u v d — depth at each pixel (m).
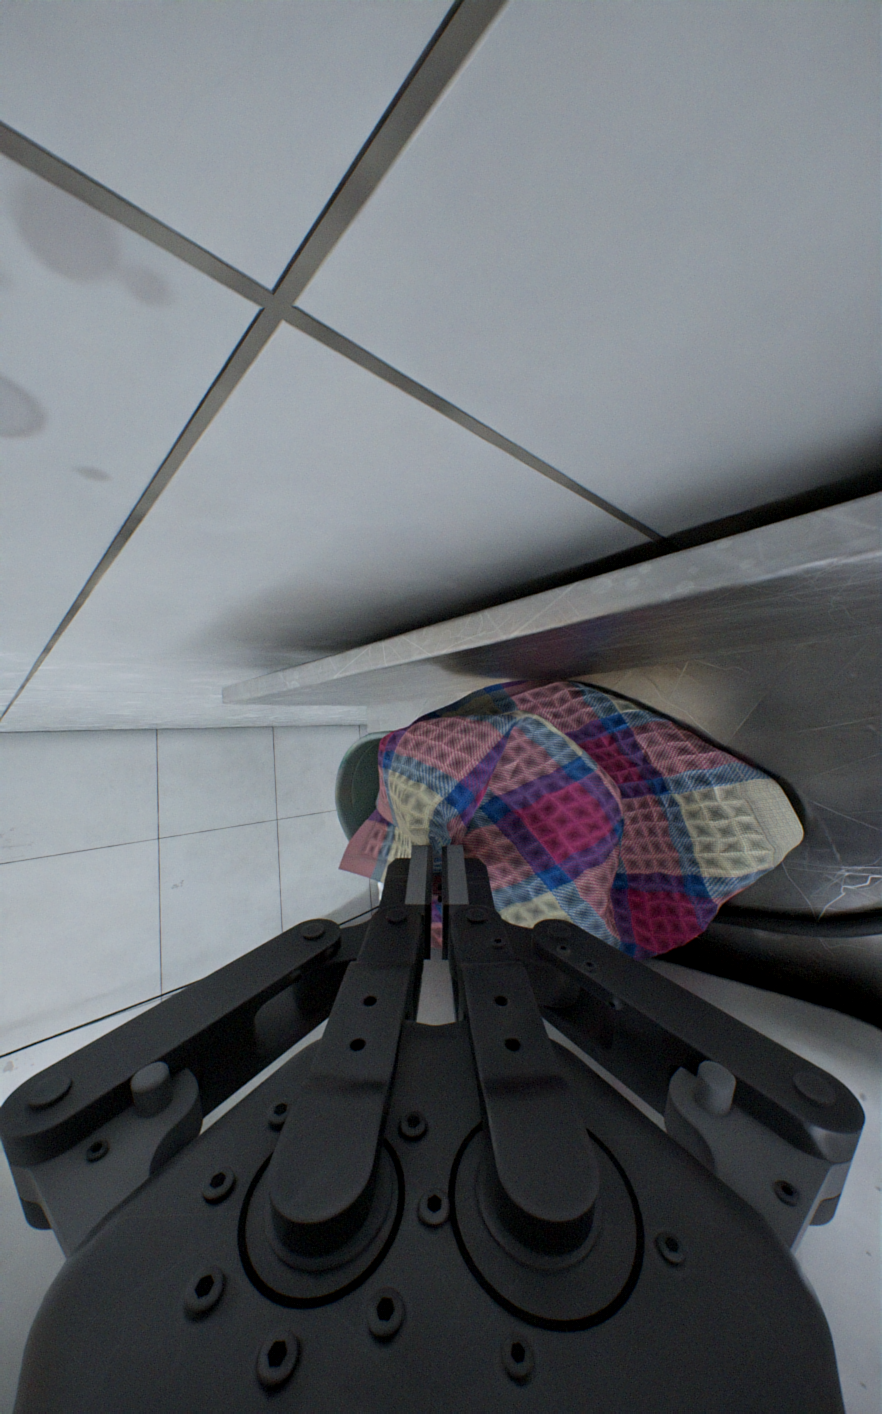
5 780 0.835
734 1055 0.078
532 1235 0.053
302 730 1.233
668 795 0.186
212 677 0.328
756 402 0.074
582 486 0.097
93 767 0.923
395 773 0.184
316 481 0.090
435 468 0.088
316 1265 0.052
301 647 0.242
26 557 0.117
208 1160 0.063
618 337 0.060
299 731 1.227
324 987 0.105
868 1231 0.117
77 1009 0.857
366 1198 0.055
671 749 0.181
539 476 0.092
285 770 1.186
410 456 0.084
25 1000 0.814
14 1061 0.794
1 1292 0.082
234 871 1.072
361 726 1.359
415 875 0.136
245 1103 0.071
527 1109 0.063
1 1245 0.090
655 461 0.089
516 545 0.125
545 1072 0.071
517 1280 0.052
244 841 1.095
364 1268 0.052
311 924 0.110
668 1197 0.059
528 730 0.183
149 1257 0.053
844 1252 0.120
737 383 0.070
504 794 0.180
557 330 0.059
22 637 0.194
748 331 0.060
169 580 0.138
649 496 0.102
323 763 1.260
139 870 0.950
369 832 0.233
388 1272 0.052
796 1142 0.069
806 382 0.070
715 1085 0.073
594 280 0.053
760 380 0.069
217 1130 0.067
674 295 0.055
